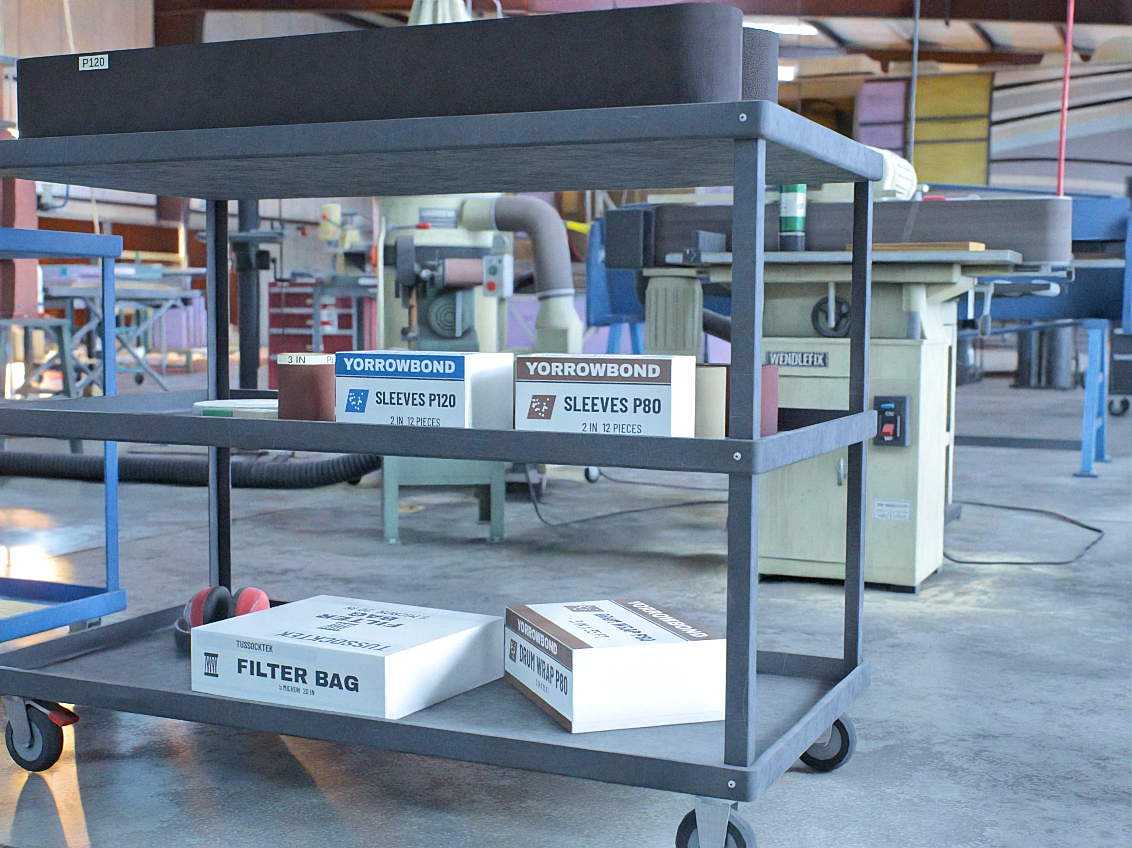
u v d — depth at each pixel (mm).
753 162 1633
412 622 2180
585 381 1824
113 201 24865
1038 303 6733
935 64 17862
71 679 2060
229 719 1954
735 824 1715
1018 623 3263
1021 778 2167
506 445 1763
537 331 5478
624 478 6074
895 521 3606
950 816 2000
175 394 2544
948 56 27721
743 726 1679
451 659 2102
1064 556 4183
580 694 1930
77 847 1859
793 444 1758
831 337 3663
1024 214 3591
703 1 21694
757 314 1650
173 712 1991
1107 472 6463
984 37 26520
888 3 20620
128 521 4726
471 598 3499
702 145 1706
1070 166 16142
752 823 1966
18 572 3795
